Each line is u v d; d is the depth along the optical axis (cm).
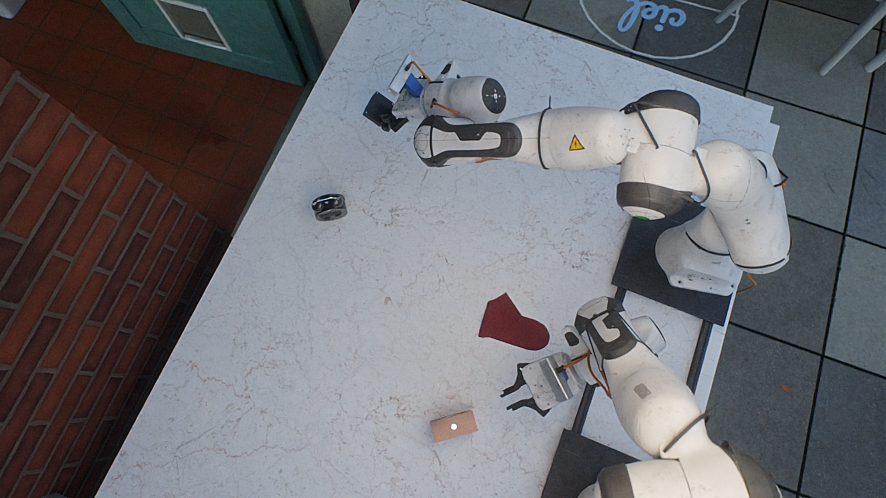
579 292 141.6
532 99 157.2
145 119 252.6
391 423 132.7
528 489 128.6
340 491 128.5
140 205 125.7
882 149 248.0
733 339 224.5
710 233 119.0
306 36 223.7
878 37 264.7
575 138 89.1
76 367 123.9
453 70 119.1
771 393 218.6
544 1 270.1
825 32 265.0
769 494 62.9
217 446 131.3
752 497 62.8
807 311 227.6
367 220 147.0
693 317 139.8
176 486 128.8
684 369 136.2
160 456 130.6
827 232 237.1
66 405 125.1
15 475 117.0
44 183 98.1
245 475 129.5
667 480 65.7
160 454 130.8
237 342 138.1
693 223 124.7
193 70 259.7
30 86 88.9
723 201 90.9
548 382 117.0
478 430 132.3
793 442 213.5
